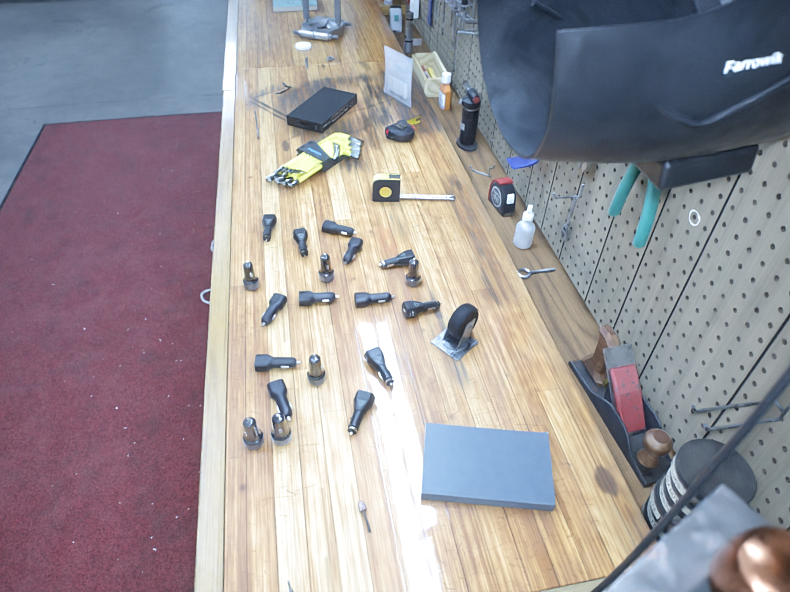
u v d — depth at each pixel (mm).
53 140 3262
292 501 774
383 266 1120
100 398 1982
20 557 1581
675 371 845
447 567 716
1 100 3634
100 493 1729
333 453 829
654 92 409
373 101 1661
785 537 283
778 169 622
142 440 1867
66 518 1668
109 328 2220
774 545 278
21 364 2079
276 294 1036
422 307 1028
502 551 732
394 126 1495
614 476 813
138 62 4108
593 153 466
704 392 785
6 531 1633
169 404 1972
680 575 299
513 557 727
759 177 649
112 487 1744
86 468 1787
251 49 1929
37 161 3094
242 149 1446
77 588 1528
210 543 730
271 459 819
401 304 1056
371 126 1550
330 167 1387
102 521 1666
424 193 1322
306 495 781
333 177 1361
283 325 1010
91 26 4631
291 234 1198
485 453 812
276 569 709
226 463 813
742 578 273
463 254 1165
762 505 697
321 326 1011
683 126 435
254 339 984
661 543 312
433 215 1260
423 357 965
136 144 3247
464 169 1403
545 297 1130
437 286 1094
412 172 1386
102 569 1567
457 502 777
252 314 1028
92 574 1556
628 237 929
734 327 715
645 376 925
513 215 1325
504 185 1297
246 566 710
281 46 1954
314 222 1231
